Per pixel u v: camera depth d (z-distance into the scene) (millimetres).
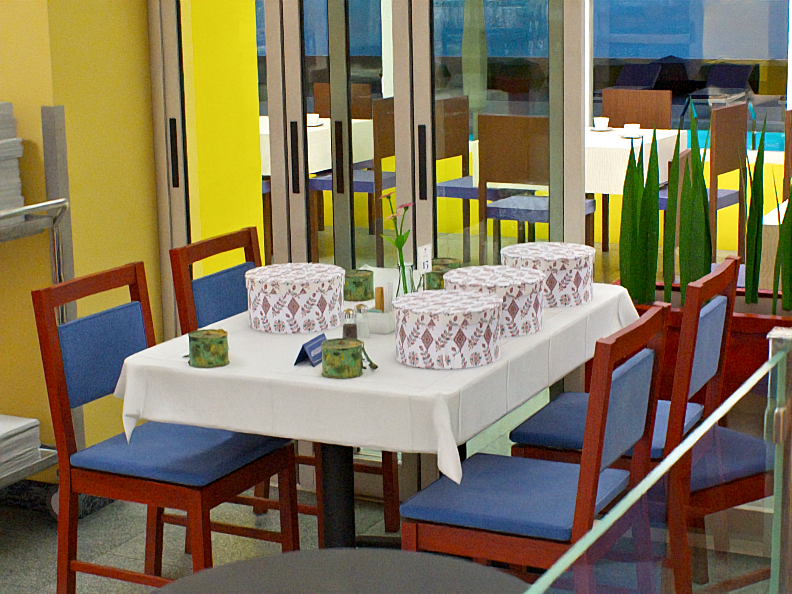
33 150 4636
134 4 4884
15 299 4775
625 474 3631
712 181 7623
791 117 7446
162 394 3575
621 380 3315
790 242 4514
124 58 4859
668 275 4638
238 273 4576
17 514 4868
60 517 3917
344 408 3359
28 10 4547
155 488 3762
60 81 4591
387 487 4625
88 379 3940
